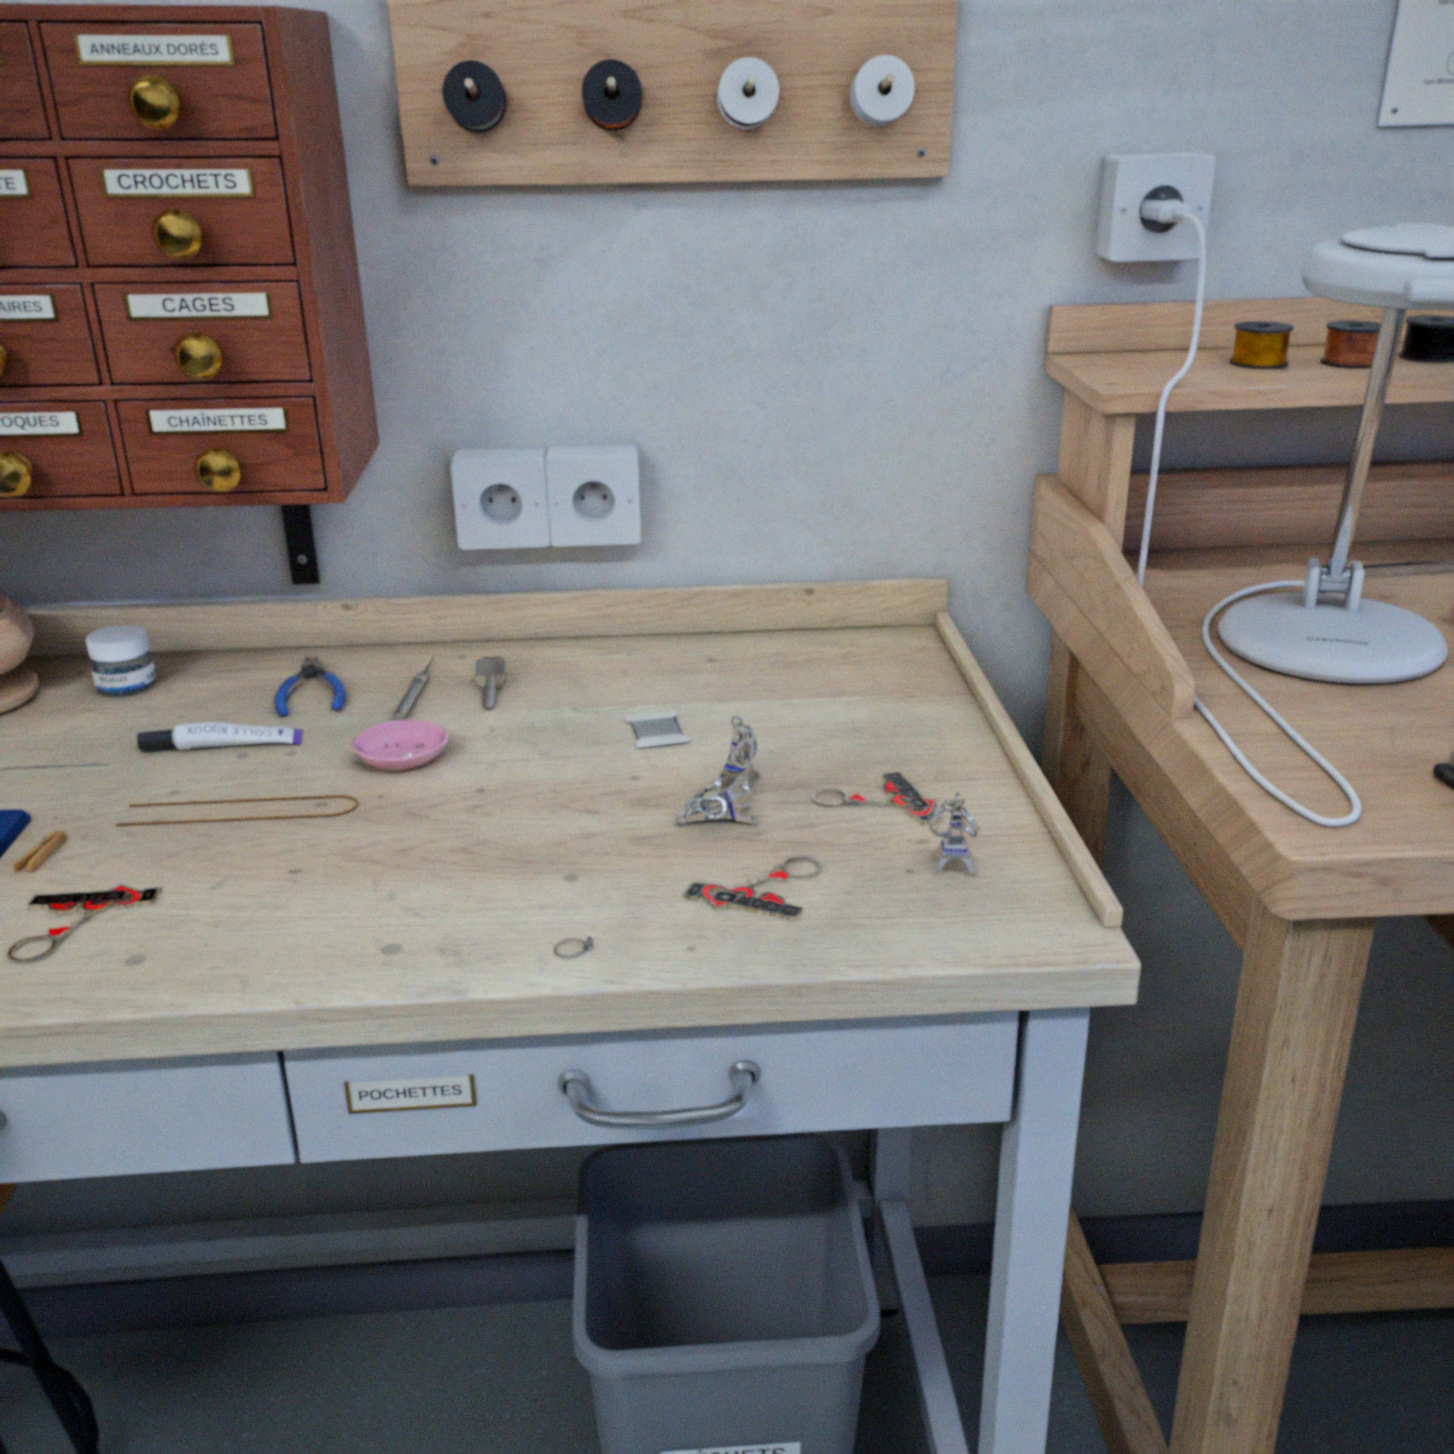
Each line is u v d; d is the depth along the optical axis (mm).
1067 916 947
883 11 1199
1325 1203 1806
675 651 1373
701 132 1227
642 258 1283
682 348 1317
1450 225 1322
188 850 1040
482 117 1169
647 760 1162
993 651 1464
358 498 1353
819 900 968
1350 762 989
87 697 1289
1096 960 901
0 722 1243
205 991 883
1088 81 1249
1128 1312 1507
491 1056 924
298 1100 927
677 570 1405
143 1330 1741
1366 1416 1617
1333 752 1003
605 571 1400
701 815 1060
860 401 1349
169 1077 913
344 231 1210
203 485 1117
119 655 1273
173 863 1023
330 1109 932
